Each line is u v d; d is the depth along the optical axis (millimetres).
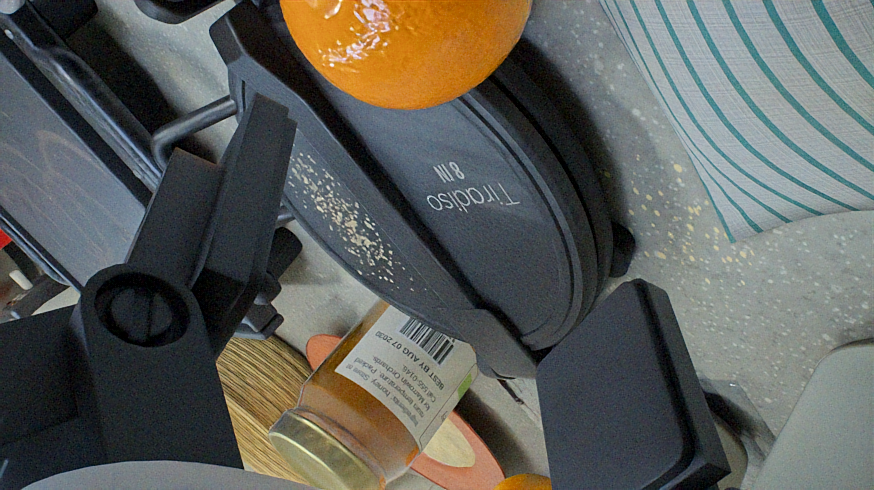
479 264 334
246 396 682
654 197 296
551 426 141
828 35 170
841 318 281
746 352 328
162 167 406
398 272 389
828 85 186
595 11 252
